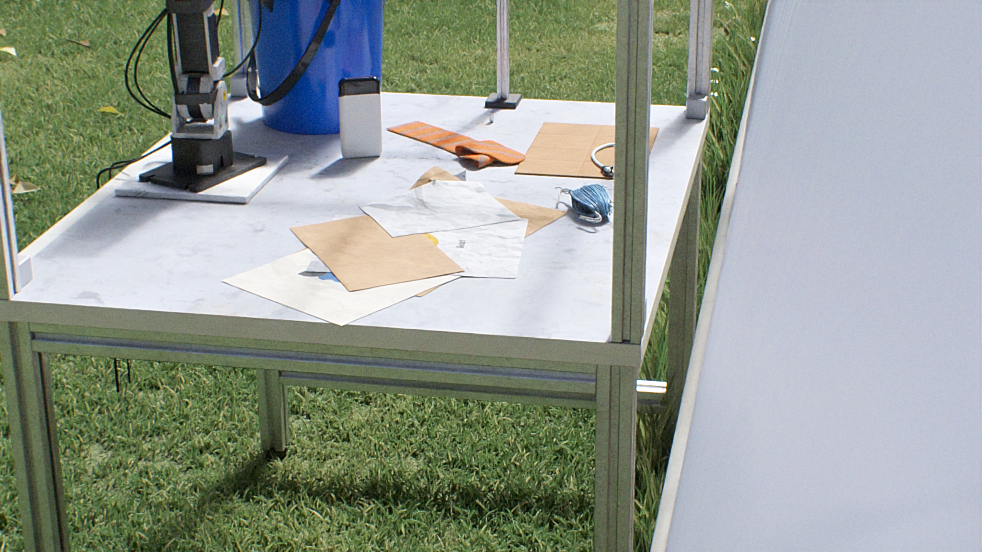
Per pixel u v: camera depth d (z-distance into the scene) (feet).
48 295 7.953
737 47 20.581
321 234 8.650
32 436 8.199
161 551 10.849
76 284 8.076
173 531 11.097
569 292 7.949
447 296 7.913
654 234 8.647
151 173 9.369
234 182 9.312
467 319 7.665
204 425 12.484
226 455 11.898
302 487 11.442
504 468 11.764
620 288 7.320
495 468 11.805
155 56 22.132
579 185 9.355
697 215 10.795
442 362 7.649
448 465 11.946
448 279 8.082
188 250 8.479
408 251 8.405
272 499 11.459
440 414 12.551
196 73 9.244
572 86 20.596
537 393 11.501
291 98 10.166
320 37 9.846
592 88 20.425
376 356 7.696
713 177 16.074
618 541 7.814
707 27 10.406
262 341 7.776
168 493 11.549
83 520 11.178
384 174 9.549
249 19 10.934
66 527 8.530
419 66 21.583
